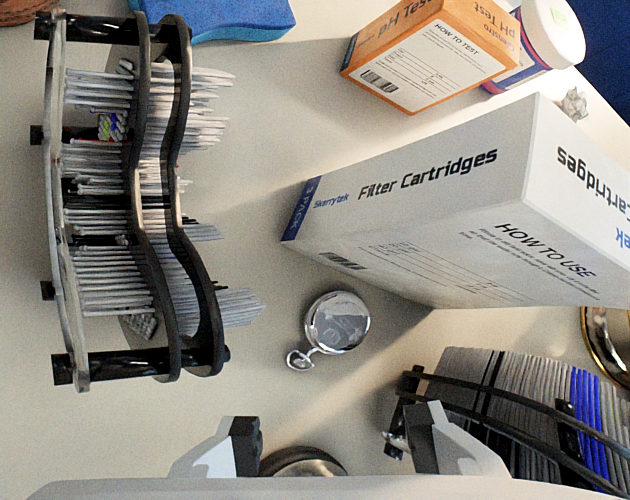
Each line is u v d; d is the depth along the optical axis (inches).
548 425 8.12
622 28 60.21
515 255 7.34
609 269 6.55
